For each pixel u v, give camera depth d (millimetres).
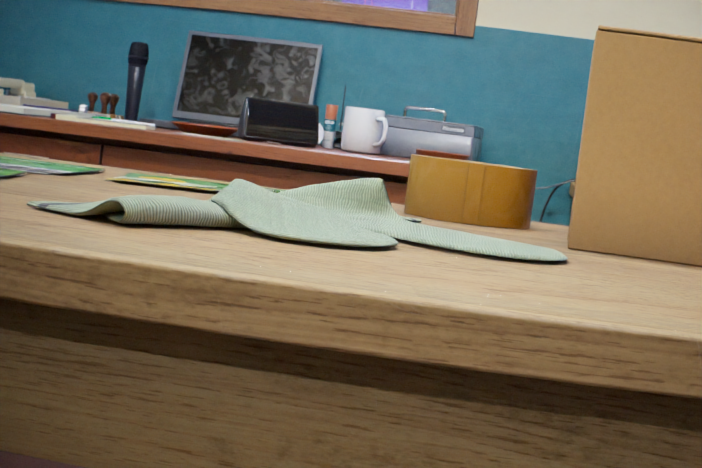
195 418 435
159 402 436
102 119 1890
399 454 430
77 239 430
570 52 2384
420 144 2195
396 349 386
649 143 680
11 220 463
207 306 390
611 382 381
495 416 426
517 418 425
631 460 423
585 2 2375
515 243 631
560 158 2400
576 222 690
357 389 429
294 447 433
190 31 2427
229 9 2455
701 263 679
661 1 2356
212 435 435
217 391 434
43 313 438
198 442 436
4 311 439
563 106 2393
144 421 437
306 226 556
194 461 437
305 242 532
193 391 435
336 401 430
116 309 393
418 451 429
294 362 430
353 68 2440
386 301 385
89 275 393
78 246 410
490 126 2413
